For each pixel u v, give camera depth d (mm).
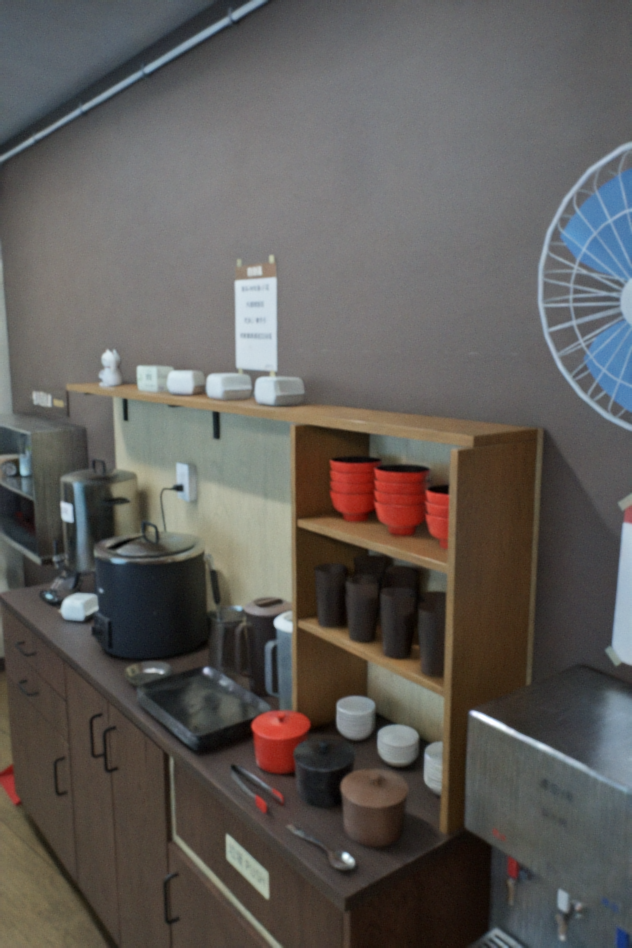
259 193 2152
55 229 3396
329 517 1775
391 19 1690
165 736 1847
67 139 3182
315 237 1978
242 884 1644
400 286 1756
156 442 2791
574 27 1352
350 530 1655
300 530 1776
